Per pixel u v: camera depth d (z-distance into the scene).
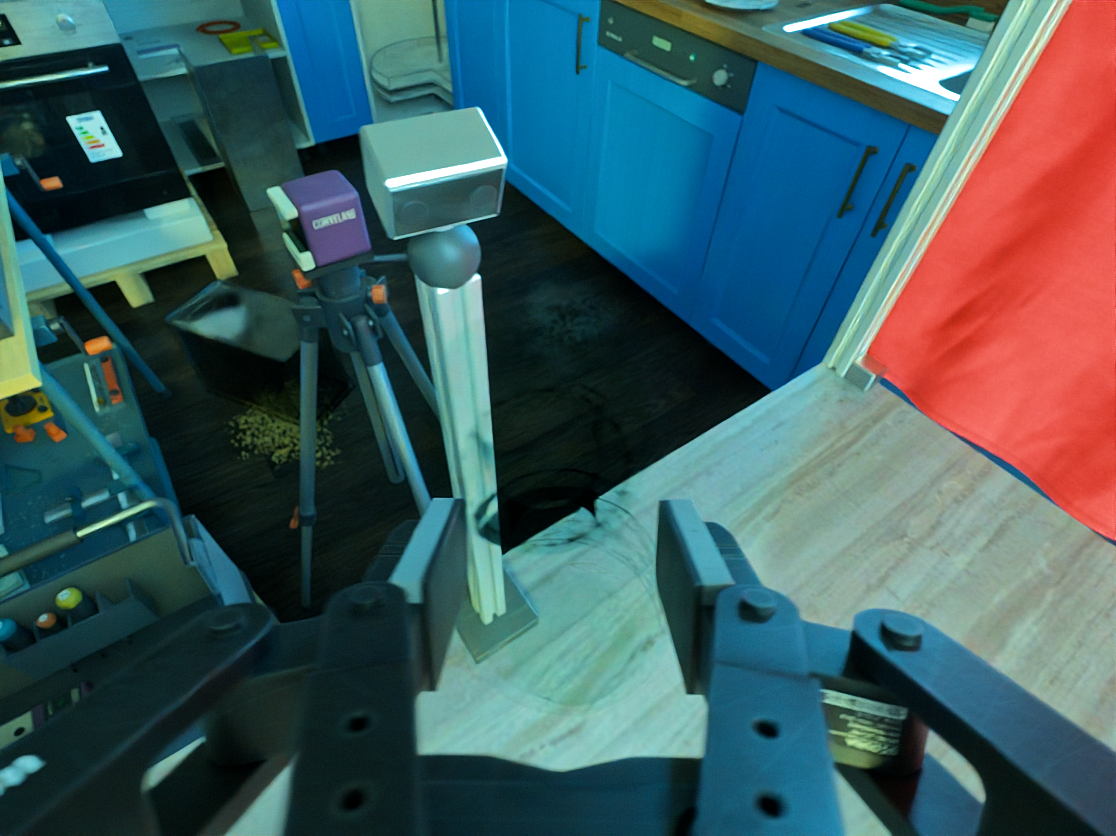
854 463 0.607
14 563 0.865
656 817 0.057
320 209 0.606
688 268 1.854
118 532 1.213
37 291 1.898
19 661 0.912
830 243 1.411
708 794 0.053
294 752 0.057
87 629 0.950
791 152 1.406
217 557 1.000
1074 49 0.440
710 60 1.473
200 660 0.077
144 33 2.525
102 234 1.944
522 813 0.058
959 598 0.513
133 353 1.625
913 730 0.080
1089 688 0.466
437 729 0.433
